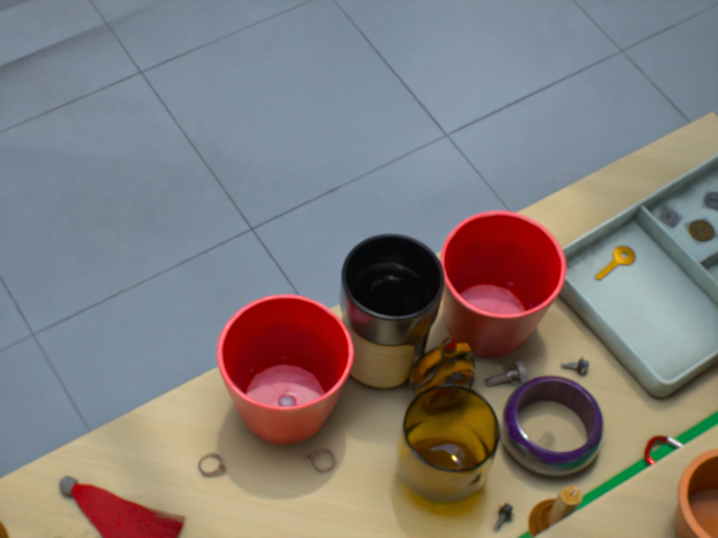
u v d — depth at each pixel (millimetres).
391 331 1037
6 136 2270
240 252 2163
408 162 2278
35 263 2134
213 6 2455
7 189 2210
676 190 1248
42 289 2108
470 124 2330
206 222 2192
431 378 1074
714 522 625
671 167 1279
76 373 2030
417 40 2432
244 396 1018
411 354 1087
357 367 1112
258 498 1076
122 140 2277
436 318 1067
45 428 1978
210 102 2331
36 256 2141
